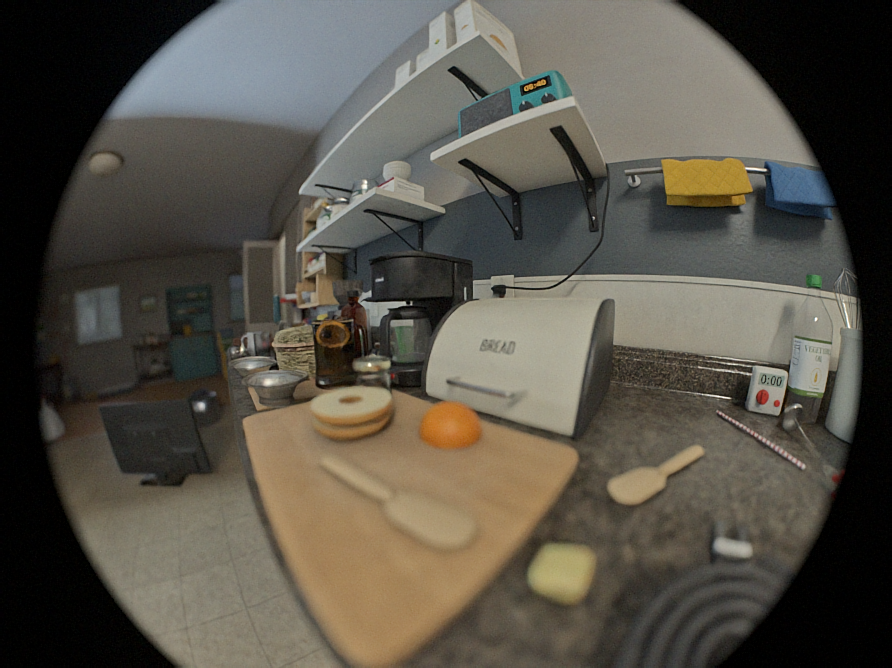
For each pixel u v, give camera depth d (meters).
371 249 1.088
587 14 0.285
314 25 0.530
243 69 0.634
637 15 0.203
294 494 0.177
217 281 4.116
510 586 0.119
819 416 0.153
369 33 0.667
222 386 3.345
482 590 0.118
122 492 0.753
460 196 0.727
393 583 0.109
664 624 0.053
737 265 0.295
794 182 0.126
